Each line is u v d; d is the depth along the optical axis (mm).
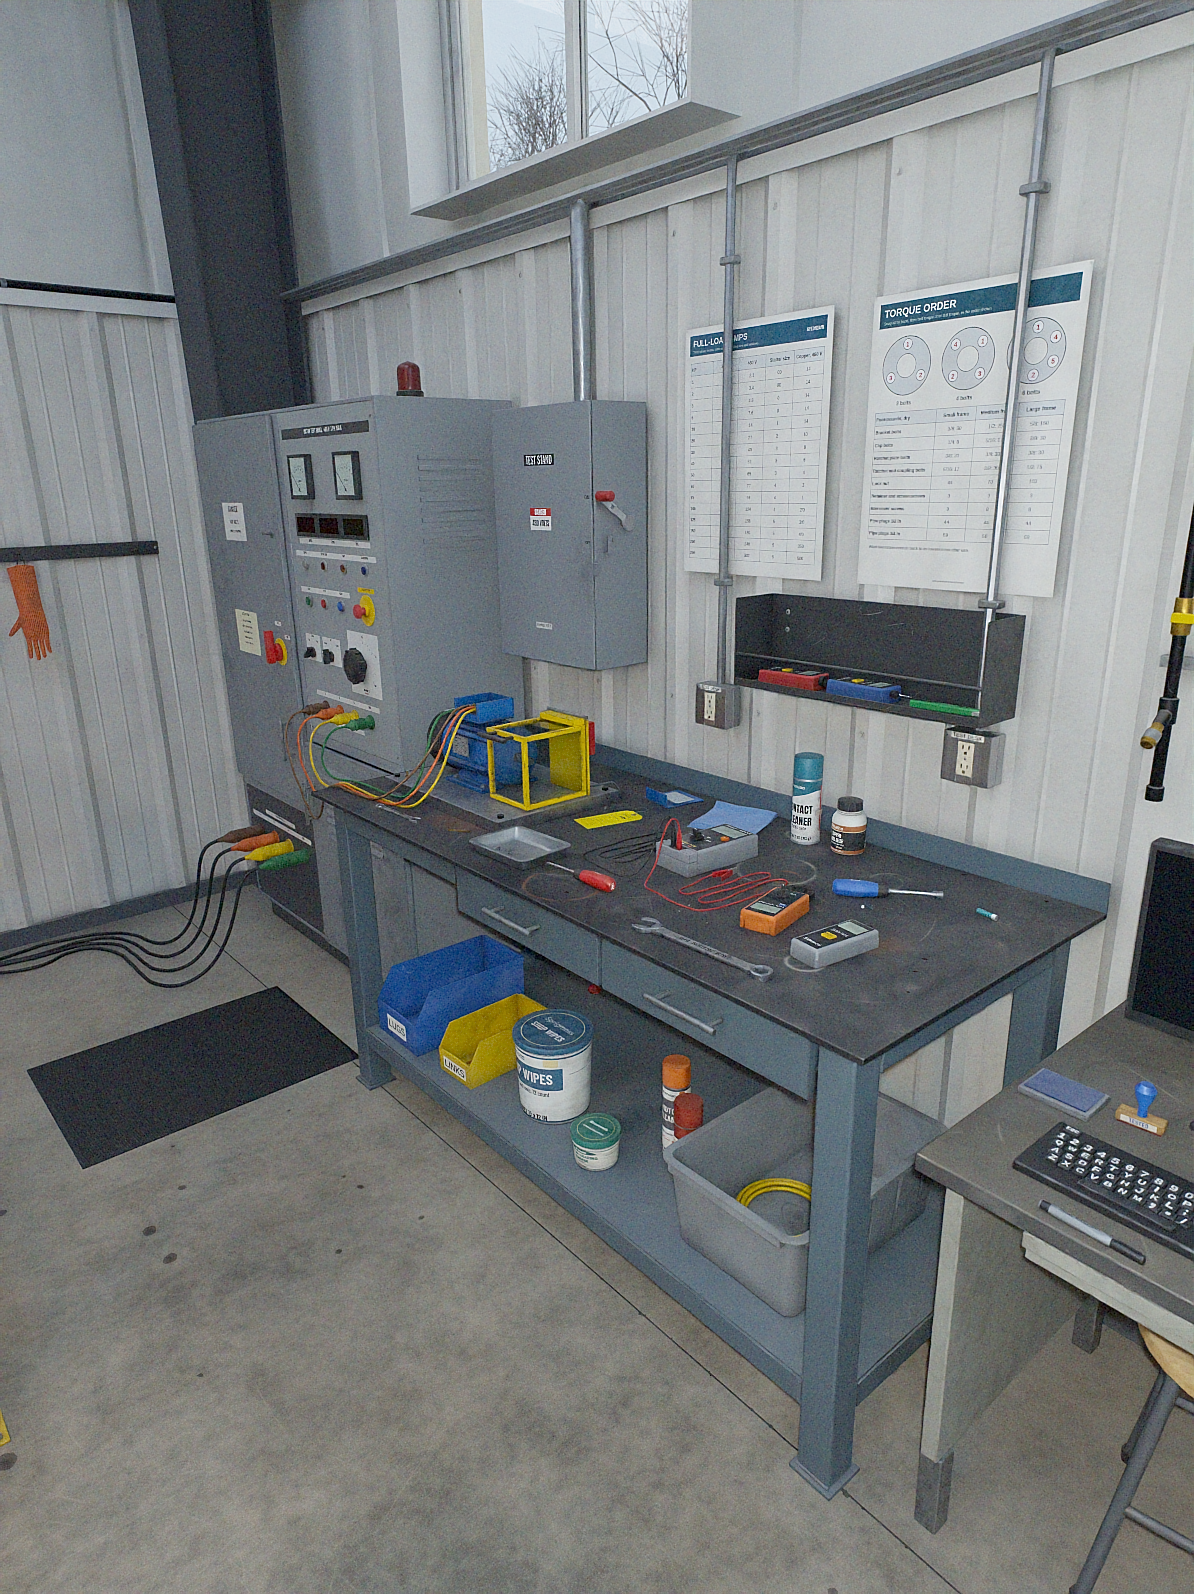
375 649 2977
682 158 2229
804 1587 1636
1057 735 1952
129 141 3773
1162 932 1568
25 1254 2379
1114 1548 1688
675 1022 1822
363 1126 2816
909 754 2213
